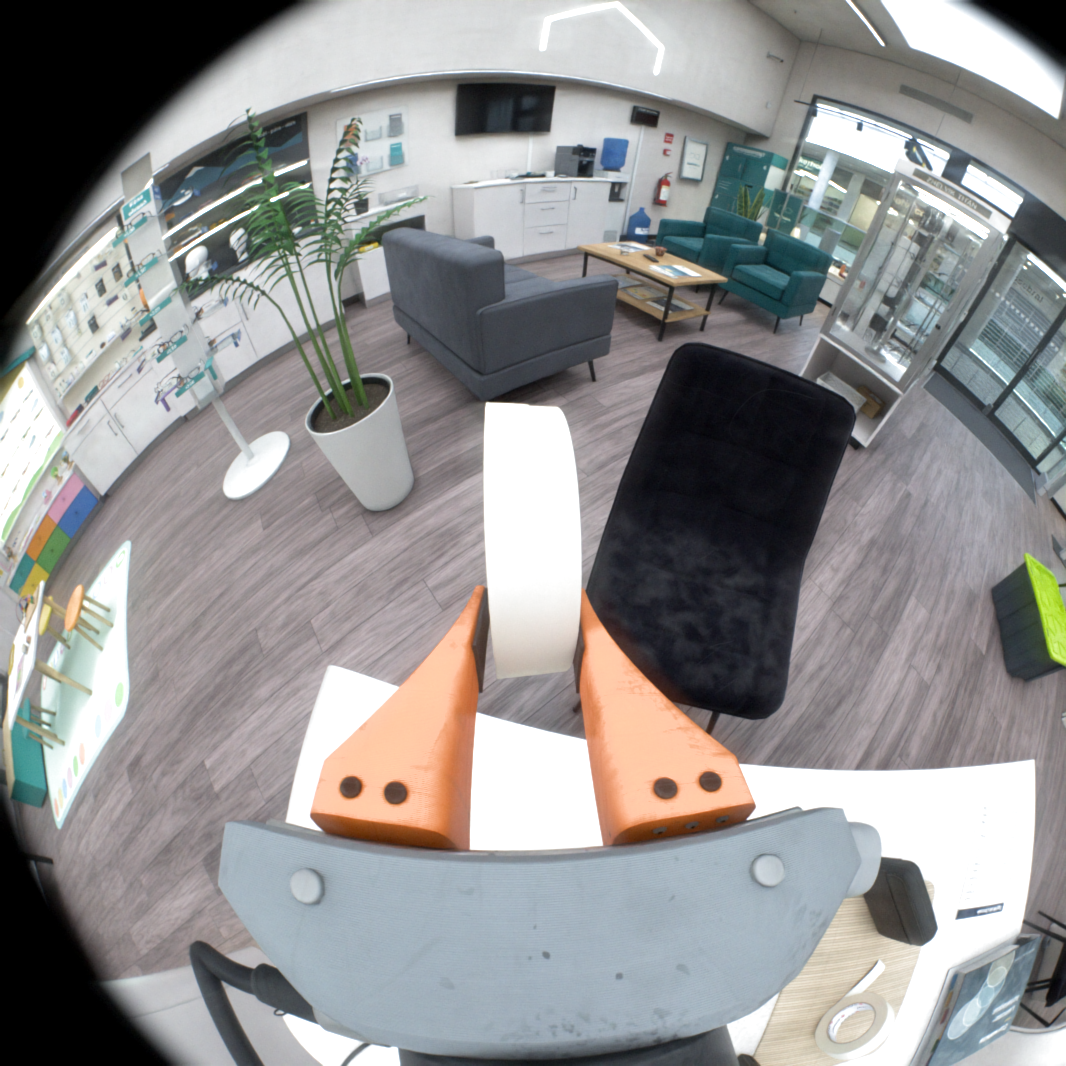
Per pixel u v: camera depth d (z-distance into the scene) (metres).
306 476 1.334
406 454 1.263
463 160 1.759
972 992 0.176
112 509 0.933
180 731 0.698
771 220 3.554
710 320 2.546
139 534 0.959
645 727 0.078
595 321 1.489
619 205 2.890
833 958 0.269
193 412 1.404
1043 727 1.293
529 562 0.091
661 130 2.371
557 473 0.094
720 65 1.404
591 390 1.829
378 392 1.044
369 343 1.903
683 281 1.834
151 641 0.785
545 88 1.377
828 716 1.200
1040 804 1.061
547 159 2.192
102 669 0.574
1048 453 2.731
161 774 0.573
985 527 1.987
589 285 1.303
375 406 1.010
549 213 2.462
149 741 0.602
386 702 0.070
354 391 0.951
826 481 0.748
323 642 1.037
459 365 1.392
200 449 1.308
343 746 0.057
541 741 0.369
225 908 0.450
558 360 1.537
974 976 0.194
